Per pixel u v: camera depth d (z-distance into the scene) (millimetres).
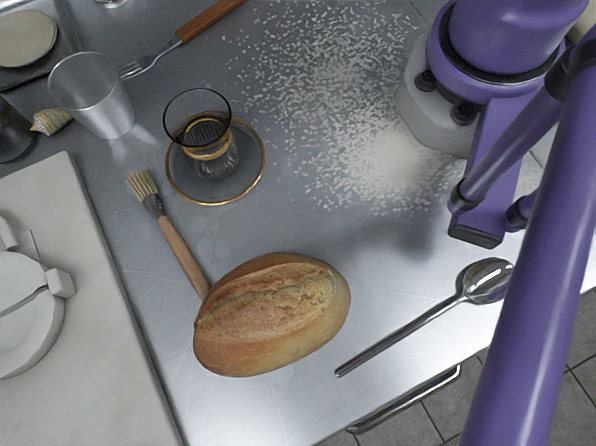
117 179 471
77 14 550
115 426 371
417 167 462
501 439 97
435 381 473
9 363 372
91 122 443
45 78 519
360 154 470
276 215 450
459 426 1145
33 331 380
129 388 381
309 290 349
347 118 485
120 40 534
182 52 524
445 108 430
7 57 519
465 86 383
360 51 515
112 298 408
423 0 537
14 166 481
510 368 106
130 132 490
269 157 473
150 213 441
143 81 512
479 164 286
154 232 449
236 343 338
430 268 426
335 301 358
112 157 480
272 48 521
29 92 513
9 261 403
